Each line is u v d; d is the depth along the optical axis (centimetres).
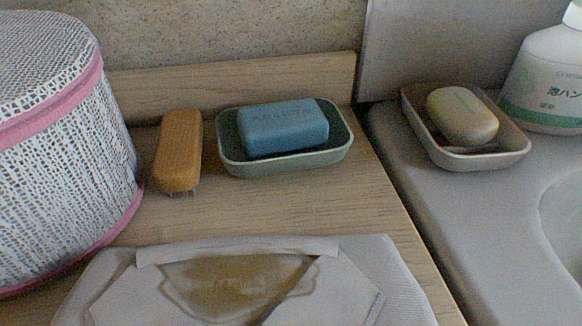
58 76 19.1
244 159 32.5
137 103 35.1
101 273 20.8
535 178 30.6
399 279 20.2
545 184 30.2
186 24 32.3
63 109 19.5
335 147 33.3
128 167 27.0
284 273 20.0
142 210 28.7
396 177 31.7
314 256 21.3
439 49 36.6
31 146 18.8
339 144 33.2
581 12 28.8
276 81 35.9
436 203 28.7
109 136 24.1
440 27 34.9
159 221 27.8
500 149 32.7
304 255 20.8
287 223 27.5
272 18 33.2
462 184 30.2
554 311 22.0
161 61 34.3
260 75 35.2
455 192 29.5
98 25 31.2
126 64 34.0
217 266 20.4
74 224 22.8
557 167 31.6
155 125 37.3
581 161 32.1
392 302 19.1
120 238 26.7
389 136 35.2
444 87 35.2
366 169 31.8
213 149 34.2
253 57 35.5
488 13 34.7
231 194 29.8
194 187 29.0
